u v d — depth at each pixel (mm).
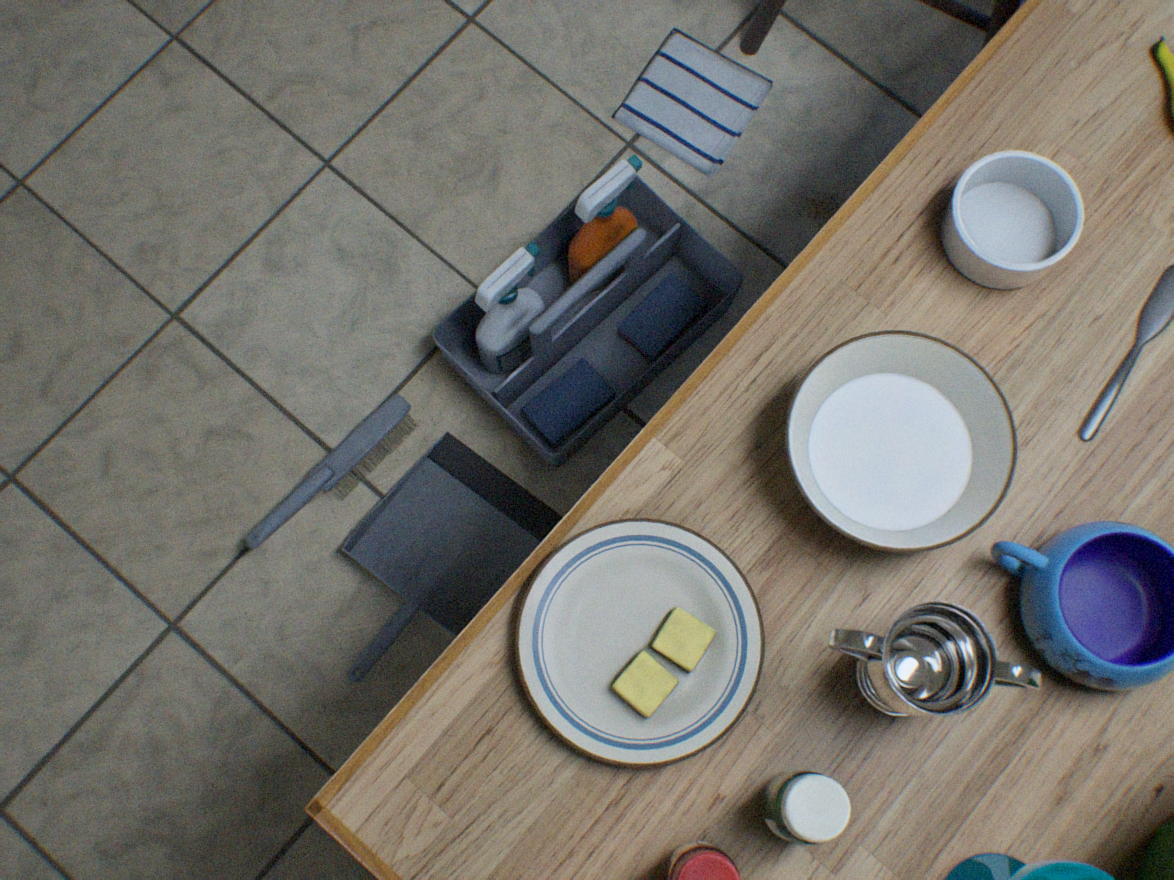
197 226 1989
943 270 999
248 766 1803
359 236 1986
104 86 2045
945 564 946
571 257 1860
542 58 2056
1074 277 997
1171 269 997
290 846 1780
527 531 1874
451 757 914
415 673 1832
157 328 1953
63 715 1821
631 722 909
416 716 921
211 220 1992
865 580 943
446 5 2078
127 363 1941
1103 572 938
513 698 924
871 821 904
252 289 1966
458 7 2079
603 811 906
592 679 920
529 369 1848
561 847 900
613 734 903
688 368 1937
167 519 1884
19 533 1881
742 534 951
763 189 2003
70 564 1870
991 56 1040
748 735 918
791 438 904
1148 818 905
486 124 2029
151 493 1893
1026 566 933
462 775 912
